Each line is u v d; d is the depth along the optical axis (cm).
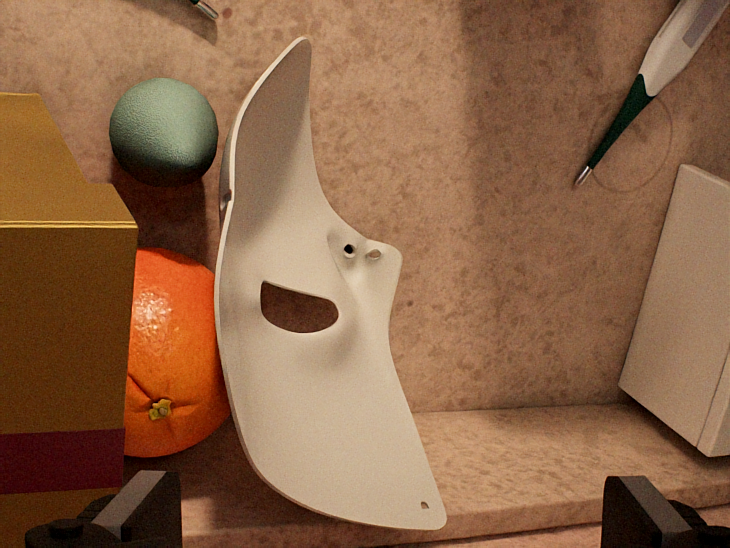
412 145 45.5
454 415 51.4
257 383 38.5
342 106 43.6
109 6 38.3
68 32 38.0
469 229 48.3
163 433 37.3
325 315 47.0
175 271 38.1
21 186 26.5
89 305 25.2
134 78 39.7
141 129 36.5
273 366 40.0
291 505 41.2
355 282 46.2
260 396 38.4
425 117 45.3
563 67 47.1
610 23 47.2
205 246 43.5
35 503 26.6
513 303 51.0
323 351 41.1
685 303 51.2
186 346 36.7
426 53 44.2
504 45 45.5
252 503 40.8
